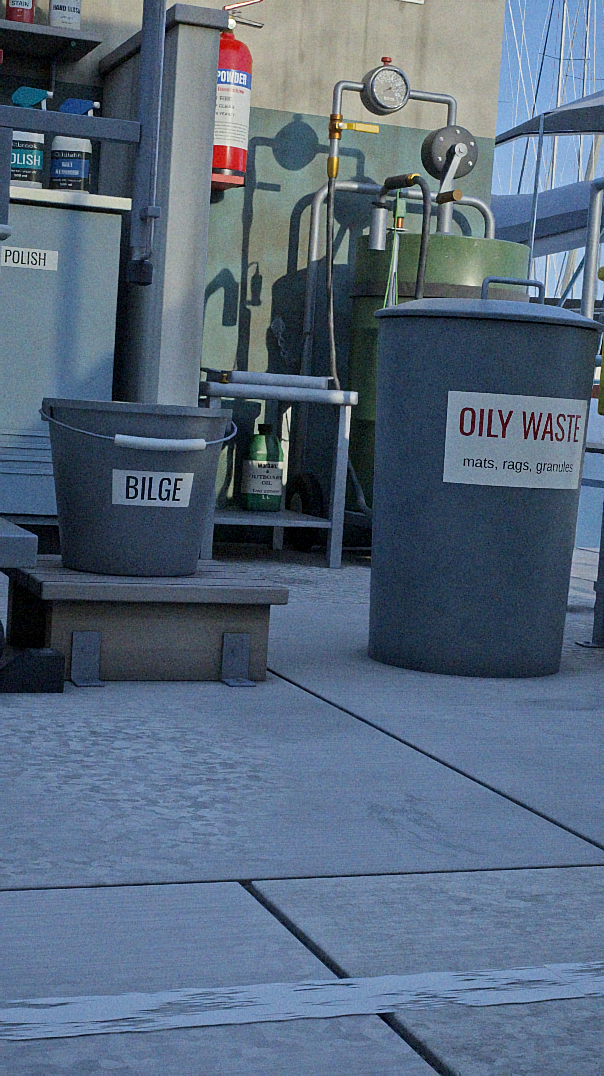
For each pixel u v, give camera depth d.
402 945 1.252
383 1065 1.020
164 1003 1.100
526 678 2.581
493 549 2.537
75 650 2.289
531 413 2.520
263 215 4.622
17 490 3.857
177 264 3.793
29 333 3.829
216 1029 1.061
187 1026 1.062
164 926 1.260
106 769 1.771
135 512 2.364
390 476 2.608
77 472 2.374
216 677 2.369
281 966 1.187
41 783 1.689
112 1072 0.983
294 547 4.684
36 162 3.843
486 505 2.529
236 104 4.389
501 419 2.512
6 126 2.341
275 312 4.663
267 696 2.274
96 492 2.364
